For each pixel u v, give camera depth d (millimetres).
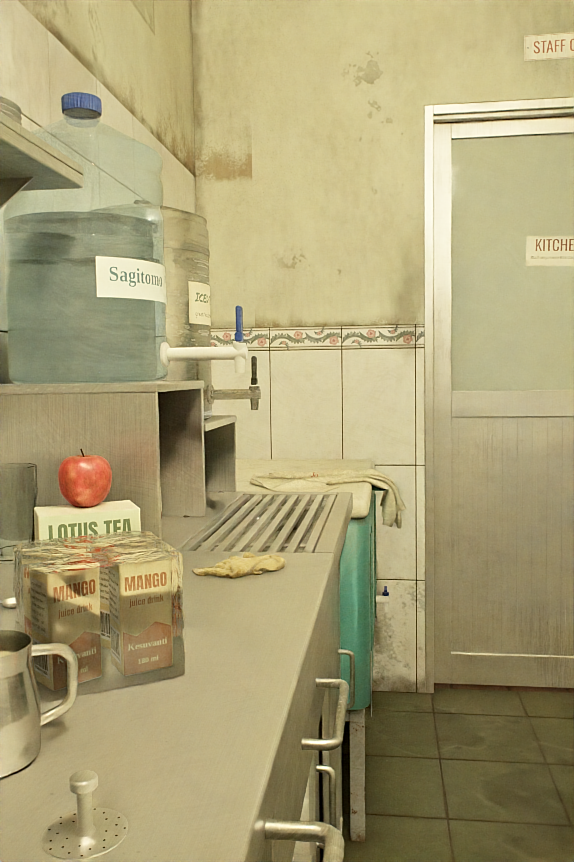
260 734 554
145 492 1122
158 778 496
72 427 1129
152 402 1112
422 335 2570
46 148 944
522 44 2470
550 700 2585
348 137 2559
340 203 2577
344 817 1923
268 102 2584
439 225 2602
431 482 2605
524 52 2468
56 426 1132
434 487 2664
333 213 2582
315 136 2572
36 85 1444
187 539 1211
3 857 417
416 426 2597
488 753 2233
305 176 2586
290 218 2602
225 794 476
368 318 2592
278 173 2596
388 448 2613
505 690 2672
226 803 466
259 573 991
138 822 447
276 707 598
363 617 1775
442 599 2688
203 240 1503
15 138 865
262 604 865
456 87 2505
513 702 2574
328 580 992
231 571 991
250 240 2624
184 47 2501
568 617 2649
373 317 2589
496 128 2557
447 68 2504
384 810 1951
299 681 669
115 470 1126
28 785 489
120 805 465
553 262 2577
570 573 2638
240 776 497
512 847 1793
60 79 1550
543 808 1950
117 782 492
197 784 488
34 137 912
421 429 2595
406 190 2547
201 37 2597
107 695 625
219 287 2648
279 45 2567
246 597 893
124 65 1928
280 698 615
